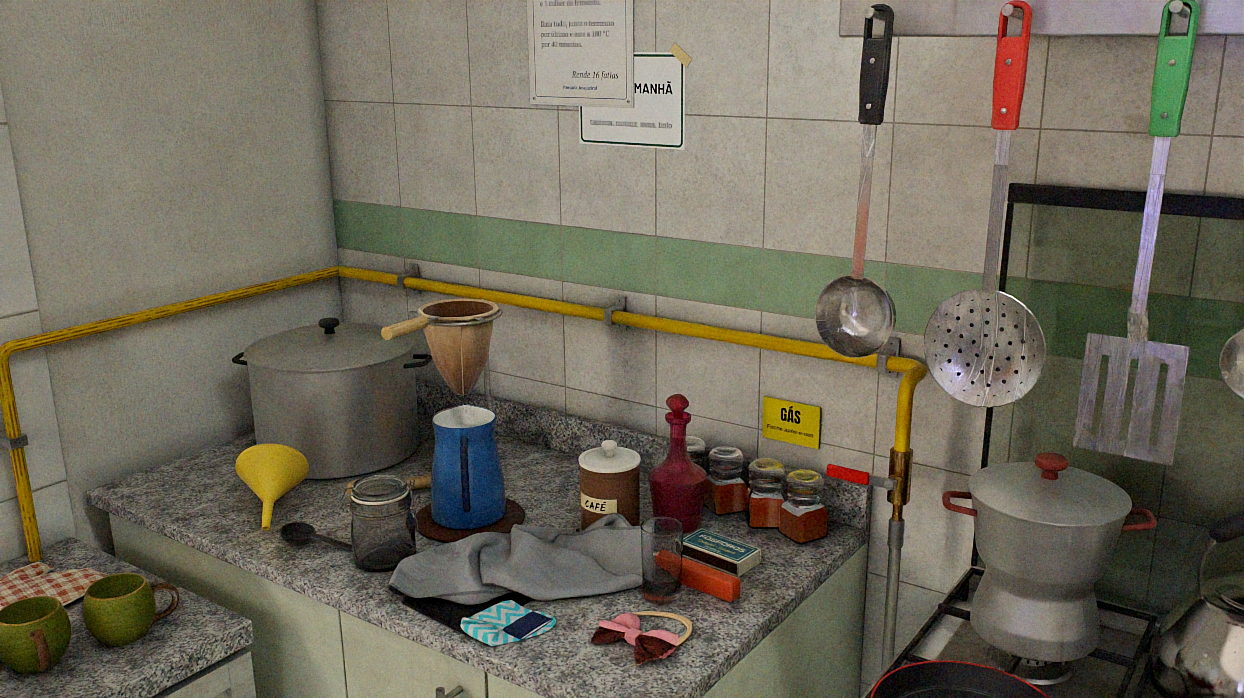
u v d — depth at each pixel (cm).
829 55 155.8
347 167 219.9
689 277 178.7
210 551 167.7
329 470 189.4
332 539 165.1
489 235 202.0
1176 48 83.8
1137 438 92.2
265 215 211.9
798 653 154.3
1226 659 114.8
